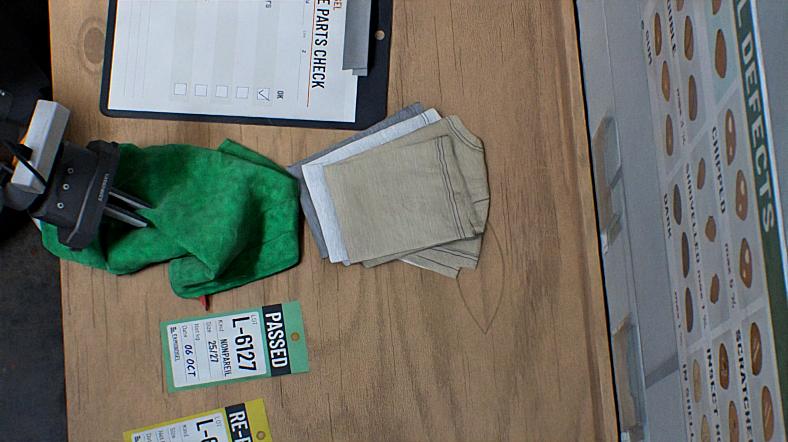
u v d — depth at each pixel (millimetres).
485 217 1914
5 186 1765
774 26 934
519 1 1962
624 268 1638
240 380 1886
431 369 1887
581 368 1885
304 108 1938
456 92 1944
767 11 947
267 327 1896
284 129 1938
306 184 1911
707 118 1132
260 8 1960
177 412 1882
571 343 1890
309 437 1875
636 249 1552
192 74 1947
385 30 1955
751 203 1015
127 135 1939
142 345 1896
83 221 1818
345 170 1894
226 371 1888
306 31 1955
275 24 1957
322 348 1893
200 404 1883
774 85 945
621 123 1581
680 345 1320
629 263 1601
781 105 933
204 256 1836
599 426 1820
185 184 1899
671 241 1322
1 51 2747
